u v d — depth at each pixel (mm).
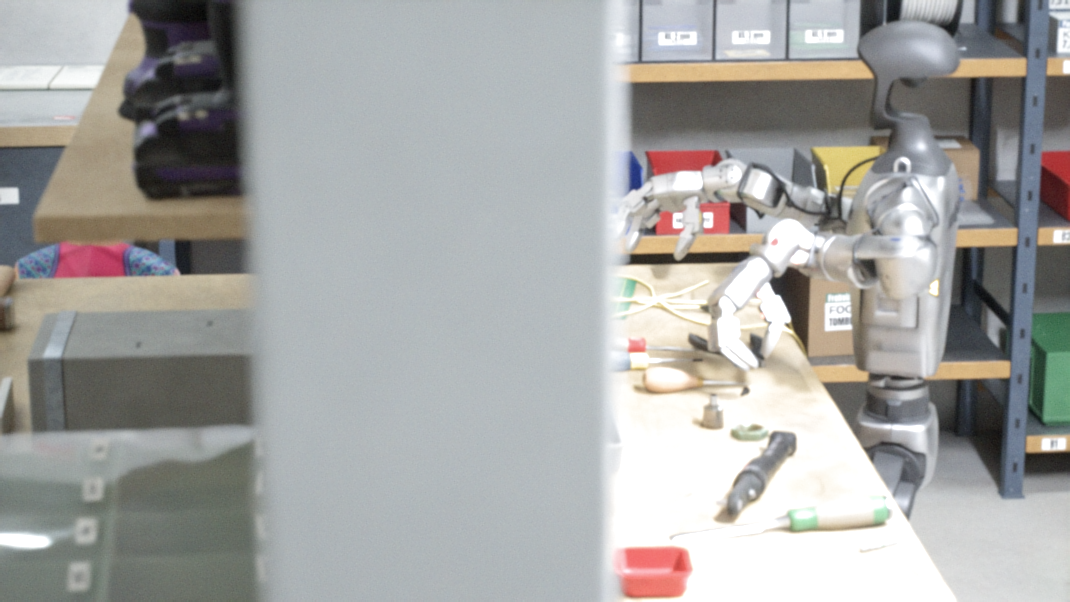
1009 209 5617
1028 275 5191
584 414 681
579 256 668
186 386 2896
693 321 3529
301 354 670
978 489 5380
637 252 5111
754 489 2820
